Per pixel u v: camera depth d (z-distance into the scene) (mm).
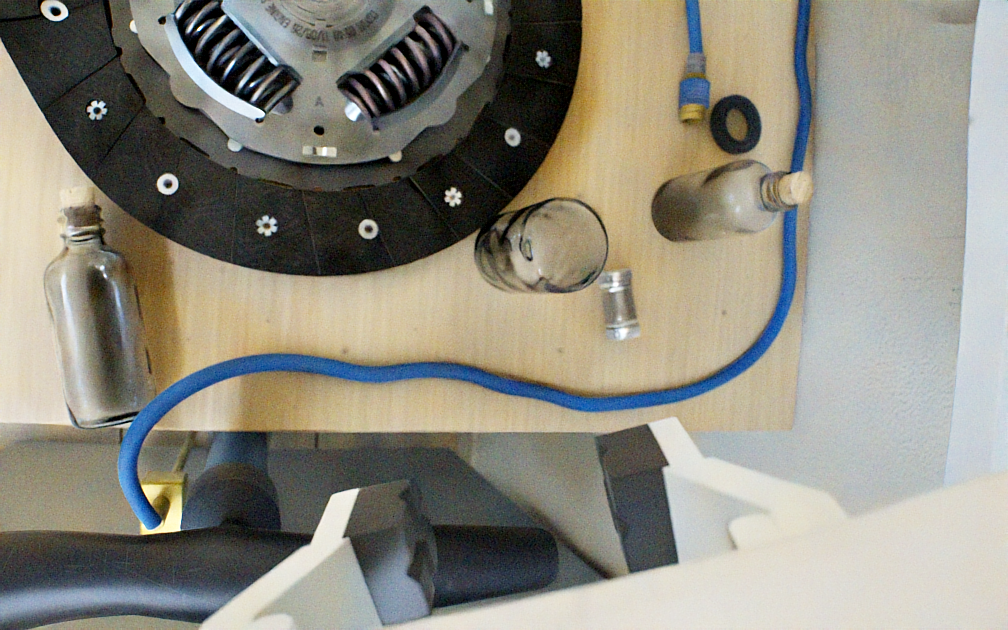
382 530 96
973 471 180
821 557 57
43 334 269
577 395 370
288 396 311
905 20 365
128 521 629
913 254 360
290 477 859
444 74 308
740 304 411
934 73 346
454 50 310
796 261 417
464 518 752
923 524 56
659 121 383
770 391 423
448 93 313
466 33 315
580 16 343
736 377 412
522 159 334
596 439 107
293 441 1030
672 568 62
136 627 428
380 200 308
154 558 187
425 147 319
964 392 185
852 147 406
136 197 269
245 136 280
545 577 235
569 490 743
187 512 242
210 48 291
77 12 256
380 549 97
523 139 334
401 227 312
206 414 297
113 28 264
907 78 364
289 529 670
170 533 199
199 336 295
